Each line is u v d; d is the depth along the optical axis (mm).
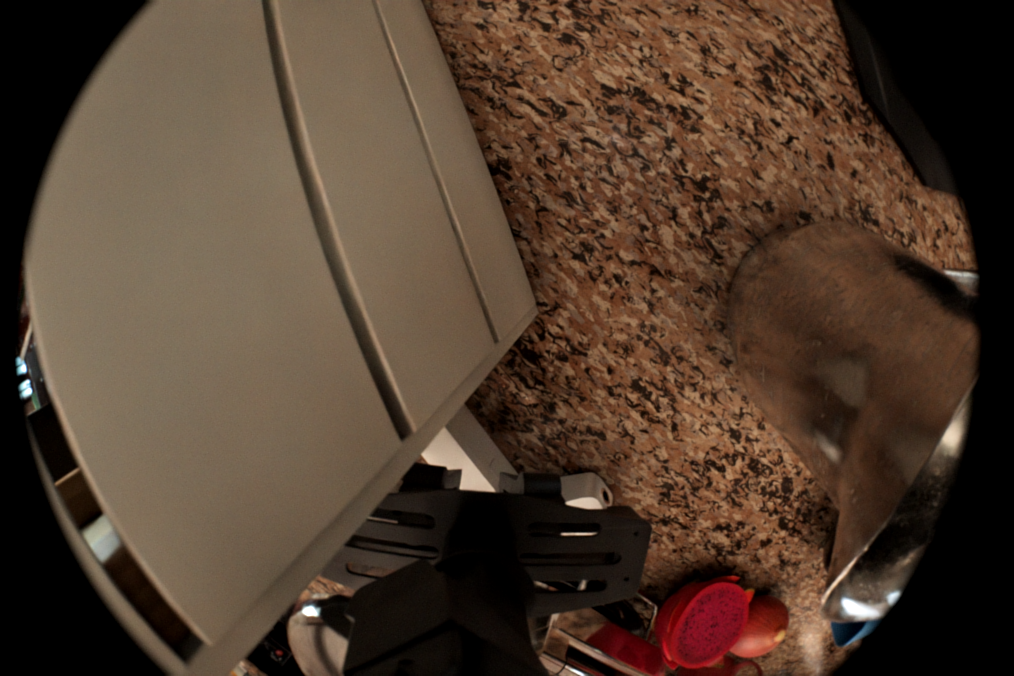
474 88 251
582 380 289
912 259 93
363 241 119
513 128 252
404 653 64
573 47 224
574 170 250
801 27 165
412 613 80
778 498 267
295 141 104
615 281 263
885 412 71
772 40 178
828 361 108
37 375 1696
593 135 239
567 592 158
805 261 145
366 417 102
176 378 56
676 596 285
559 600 158
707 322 252
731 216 228
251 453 68
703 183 228
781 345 143
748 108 202
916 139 148
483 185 235
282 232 89
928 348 61
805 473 254
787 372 136
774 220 219
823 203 203
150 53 50
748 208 222
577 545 160
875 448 70
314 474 81
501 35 233
